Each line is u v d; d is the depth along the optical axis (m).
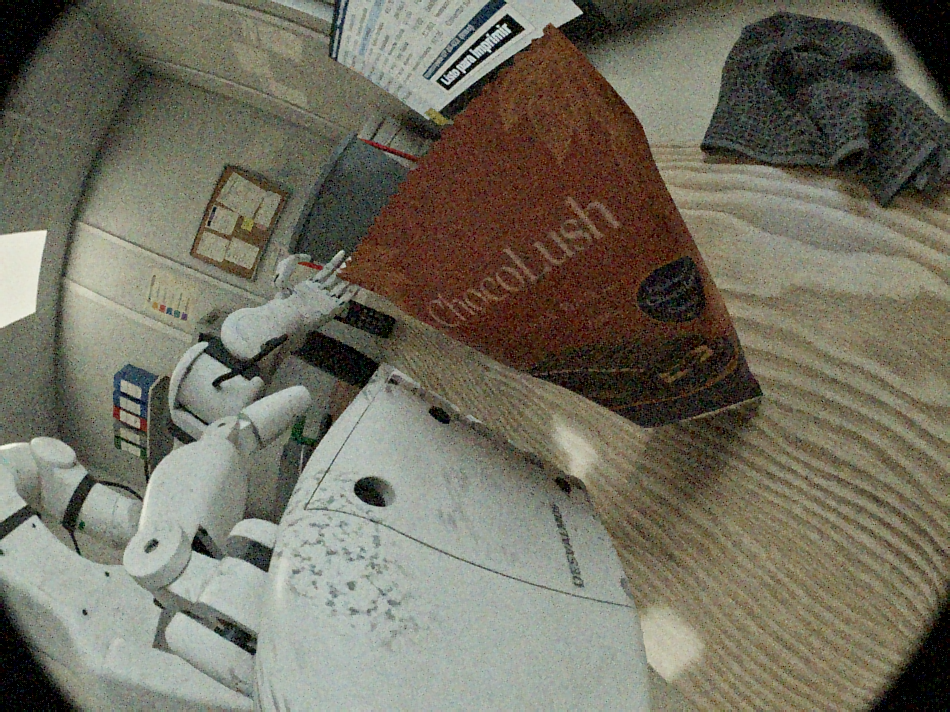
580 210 0.050
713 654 0.089
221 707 0.078
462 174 0.053
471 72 0.387
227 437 0.068
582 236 0.053
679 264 0.054
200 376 0.250
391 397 0.071
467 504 0.051
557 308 0.070
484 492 0.057
